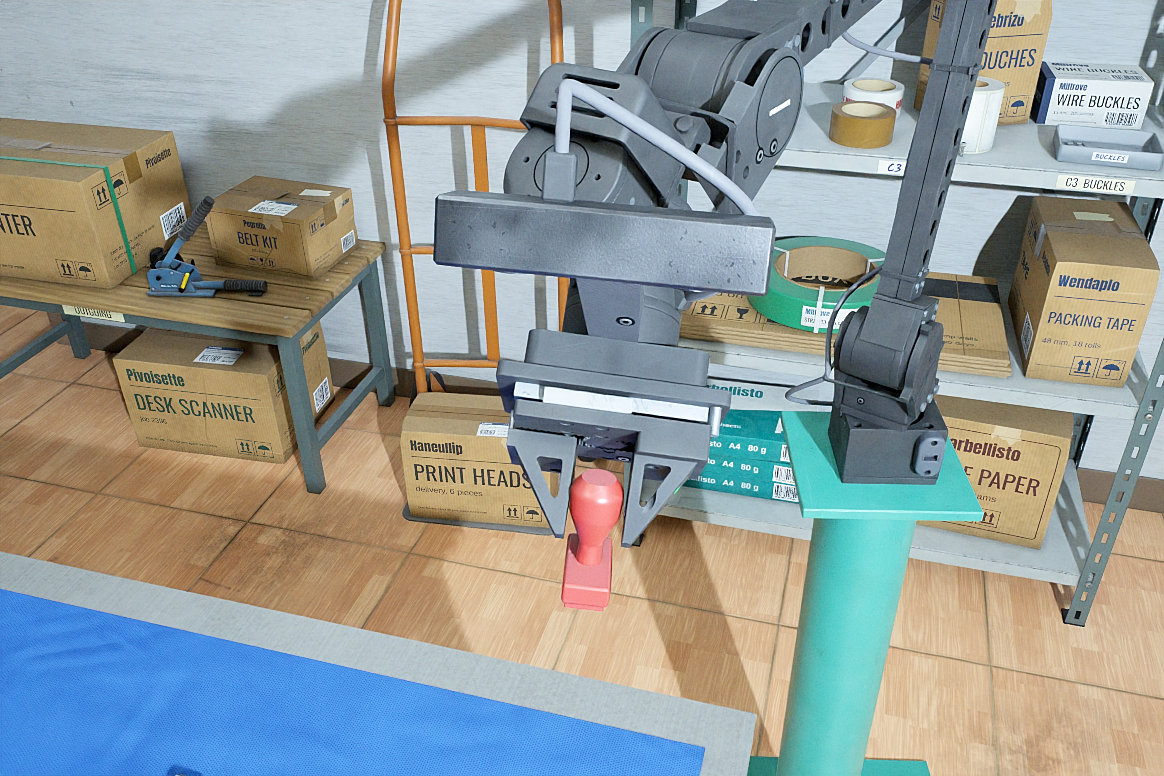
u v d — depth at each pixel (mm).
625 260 362
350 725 763
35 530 2264
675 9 1929
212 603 877
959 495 1004
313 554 2188
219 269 2338
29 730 762
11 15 2429
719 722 765
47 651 829
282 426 2426
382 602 2063
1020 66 1678
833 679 1170
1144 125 1727
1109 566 2133
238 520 2287
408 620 2019
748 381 2401
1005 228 2045
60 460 2487
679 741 751
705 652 1941
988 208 2033
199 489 2384
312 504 2333
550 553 2183
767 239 353
